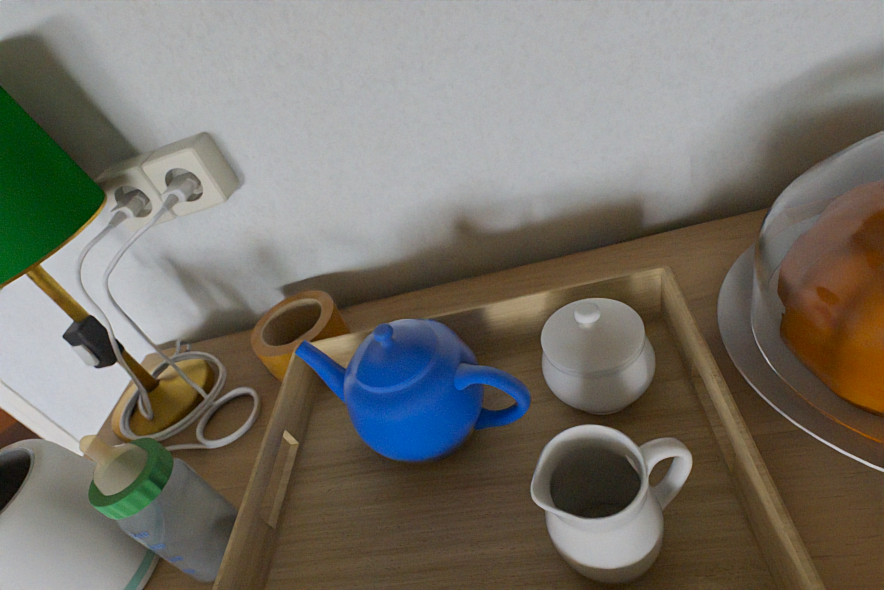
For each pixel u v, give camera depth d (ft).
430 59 1.608
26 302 2.384
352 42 1.587
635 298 1.569
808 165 1.768
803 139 1.711
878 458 1.086
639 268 1.795
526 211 1.940
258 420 1.871
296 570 1.369
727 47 1.544
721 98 1.640
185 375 2.054
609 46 1.558
